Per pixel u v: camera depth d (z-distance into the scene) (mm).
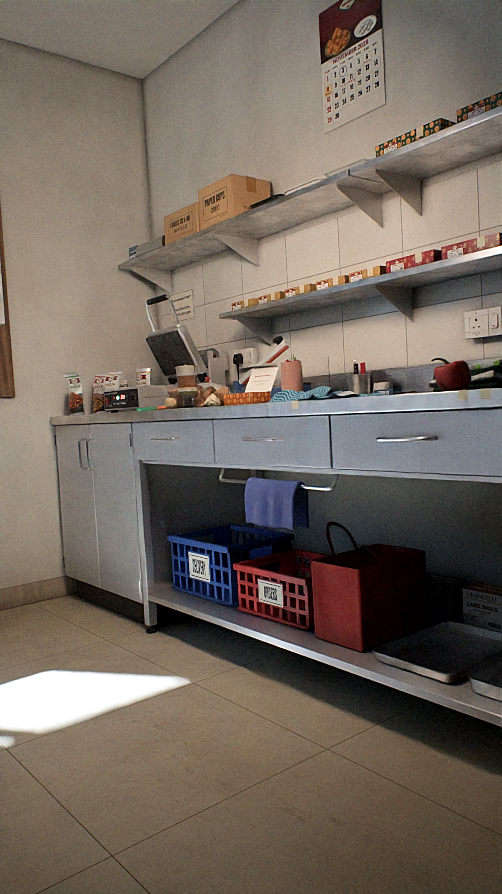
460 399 1510
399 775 1599
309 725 1872
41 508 3302
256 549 2792
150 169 3633
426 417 1609
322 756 1704
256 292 3029
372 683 2127
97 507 2996
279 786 1581
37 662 2477
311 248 2744
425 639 2015
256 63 2922
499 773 1585
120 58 3405
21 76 3229
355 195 2367
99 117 3477
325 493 2797
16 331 3221
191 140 3328
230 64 3056
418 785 1554
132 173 3595
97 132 3471
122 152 3558
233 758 1719
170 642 2610
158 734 1870
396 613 2035
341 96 2565
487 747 1704
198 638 2638
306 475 2877
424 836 1373
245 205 2779
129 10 3008
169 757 1742
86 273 3438
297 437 1961
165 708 2031
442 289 2285
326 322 2711
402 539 2505
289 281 2859
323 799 1519
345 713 1932
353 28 2496
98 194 3476
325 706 1984
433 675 1730
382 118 2430
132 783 1630
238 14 2989
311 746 1757
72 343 3394
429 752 1695
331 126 2614
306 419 1926
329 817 1453
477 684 1630
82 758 1762
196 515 2906
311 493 2861
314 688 2114
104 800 1565
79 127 3411
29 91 3253
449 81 2213
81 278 3422
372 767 1640
